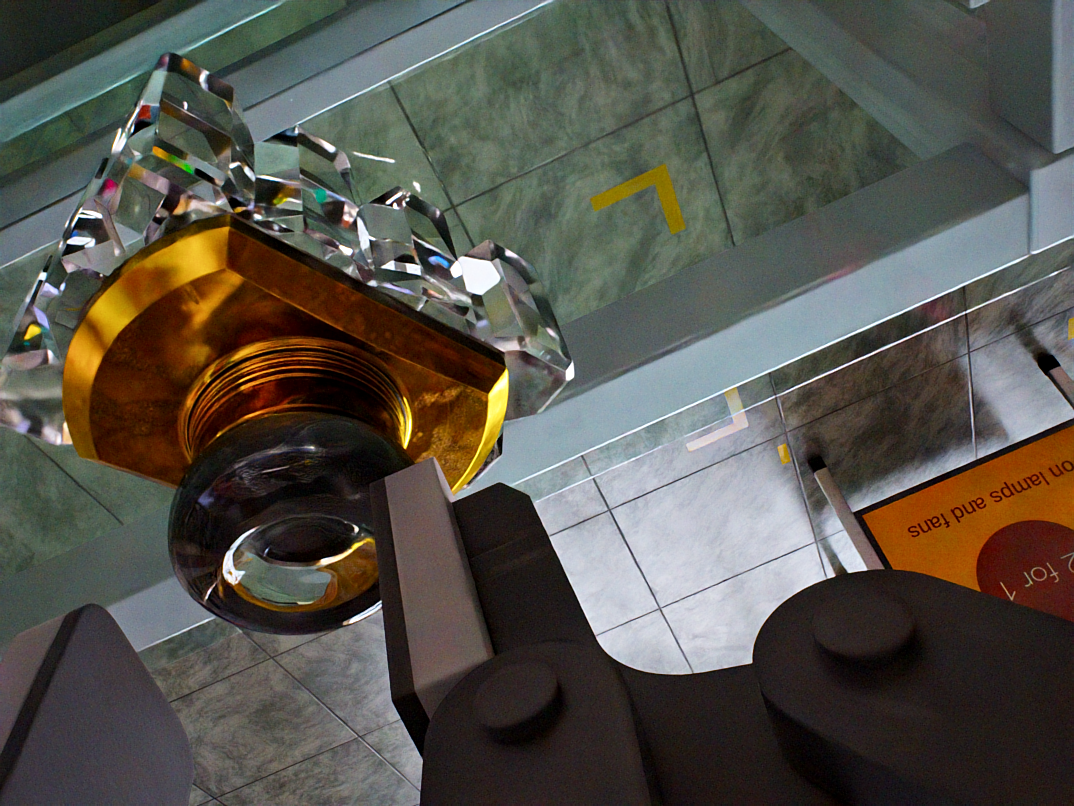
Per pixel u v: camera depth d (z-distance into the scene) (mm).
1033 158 205
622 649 1968
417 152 1179
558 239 1304
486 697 54
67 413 135
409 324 139
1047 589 1491
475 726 54
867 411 1668
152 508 1448
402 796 2145
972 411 1732
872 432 1707
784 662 50
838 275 211
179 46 554
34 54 553
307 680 1800
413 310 141
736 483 1713
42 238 396
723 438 1630
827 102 1261
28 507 1394
